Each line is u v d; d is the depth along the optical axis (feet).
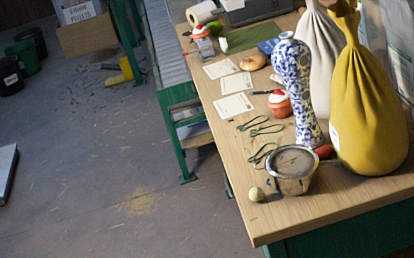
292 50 4.981
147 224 10.381
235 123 6.156
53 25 23.255
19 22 24.574
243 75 7.095
